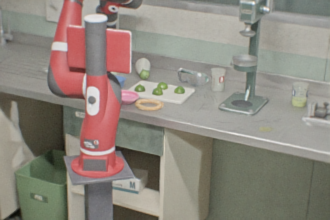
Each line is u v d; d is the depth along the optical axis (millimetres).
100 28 2266
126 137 2779
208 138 3217
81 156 2454
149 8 3199
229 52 3083
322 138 2478
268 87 3032
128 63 2333
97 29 2263
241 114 2688
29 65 3251
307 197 3153
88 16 2279
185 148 2952
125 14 3273
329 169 3051
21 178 3230
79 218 3183
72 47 2373
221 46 3091
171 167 2840
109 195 2520
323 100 2884
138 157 3391
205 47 3131
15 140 3322
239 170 3276
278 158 3153
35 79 3046
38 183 3191
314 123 2621
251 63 2650
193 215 3233
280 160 3152
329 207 3117
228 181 3328
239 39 3037
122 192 3027
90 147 2409
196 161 3121
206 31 3100
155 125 2689
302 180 3134
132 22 3270
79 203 3155
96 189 2492
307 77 2948
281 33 2934
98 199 2511
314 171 3090
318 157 2375
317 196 3127
